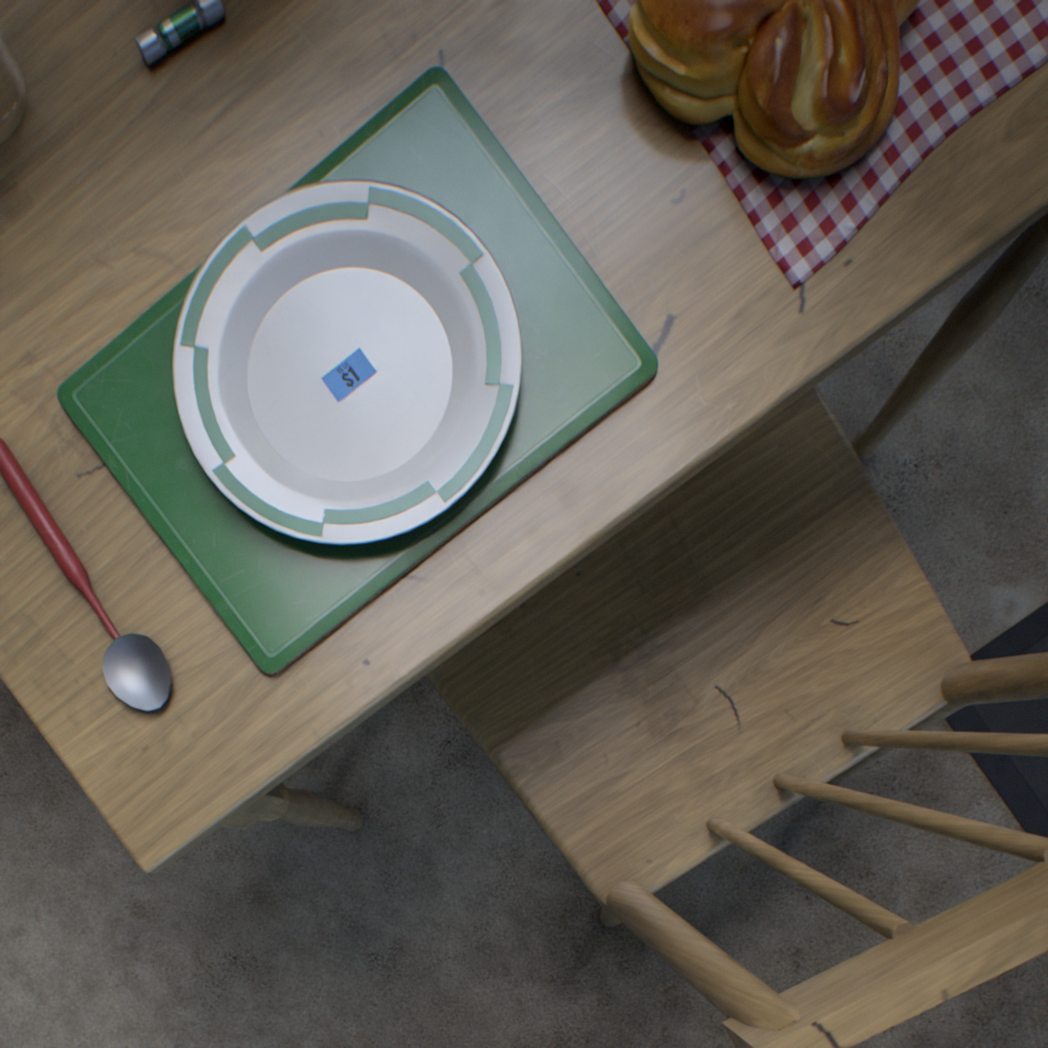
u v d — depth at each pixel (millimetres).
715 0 510
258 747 613
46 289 598
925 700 865
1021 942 448
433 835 1357
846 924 1325
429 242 558
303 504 576
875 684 867
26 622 617
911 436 1265
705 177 564
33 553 613
